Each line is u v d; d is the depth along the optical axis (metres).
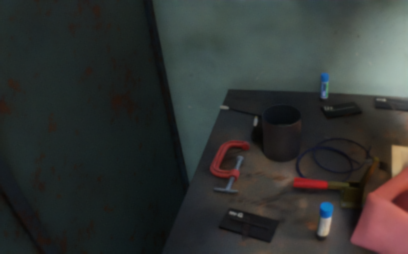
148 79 1.207
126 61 1.052
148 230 1.256
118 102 1.022
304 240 0.714
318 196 0.808
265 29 1.119
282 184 0.858
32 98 0.674
